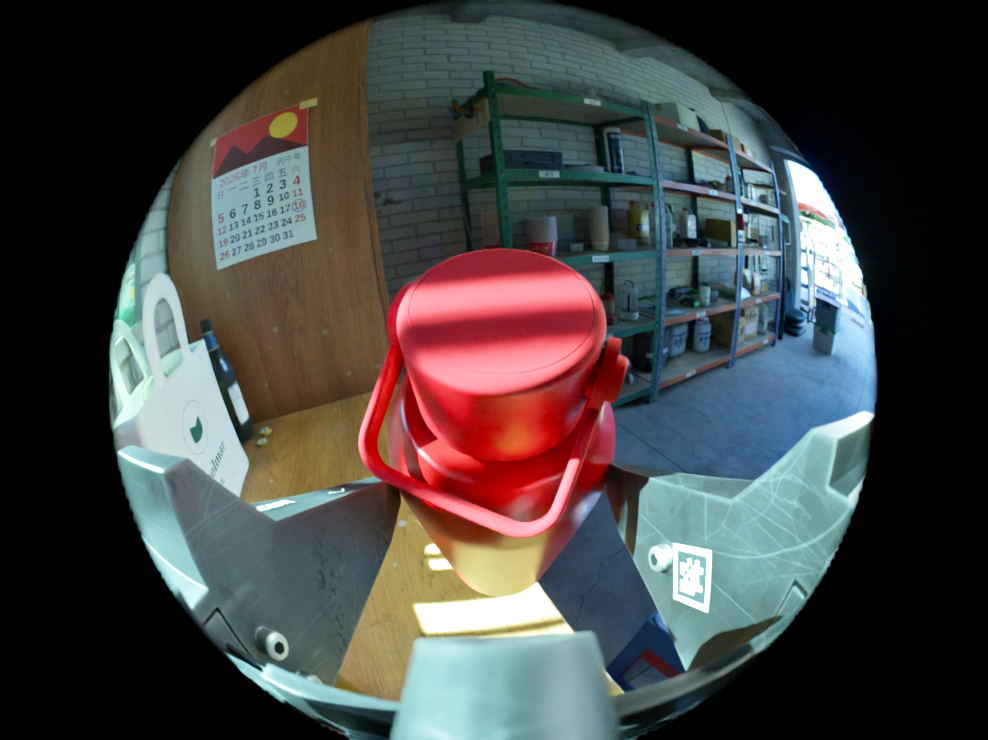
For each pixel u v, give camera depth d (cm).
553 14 119.8
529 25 138.1
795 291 313.9
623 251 173.4
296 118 59.3
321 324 82.0
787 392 203.6
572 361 6.6
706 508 5.6
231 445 56.4
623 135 193.5
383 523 9.0
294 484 57.7
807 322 334.0
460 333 7.0
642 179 158.9
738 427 180.1
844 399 177.0
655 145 154.0
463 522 9.1
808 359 245.4
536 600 36.2
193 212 56.5
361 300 84.1
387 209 162.3
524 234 195.4
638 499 8.2
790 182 257.9
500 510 8.7
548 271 8.2
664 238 177.1
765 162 262.9
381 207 160.7
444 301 7.6
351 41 52.6
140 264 42.0
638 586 107.5
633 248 186.0
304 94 57.0
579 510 9.7
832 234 410.8
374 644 31.2
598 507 146.5
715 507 5.3
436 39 128.1
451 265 8.4
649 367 225.6
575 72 164.3
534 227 159.4
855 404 165.8
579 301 7.6
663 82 185.8
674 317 200.8
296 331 79.9
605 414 9.9
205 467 43.0
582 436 7.6
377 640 31.7
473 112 118.5
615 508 9.6
